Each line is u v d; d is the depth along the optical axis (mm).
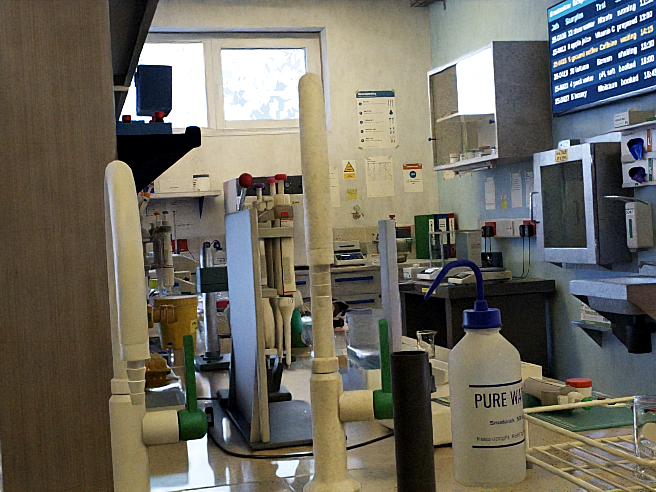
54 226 949
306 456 1087
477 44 6180
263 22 6659
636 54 4346
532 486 915
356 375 1325
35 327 945
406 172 6936
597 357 4962
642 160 4338
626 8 4401
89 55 957
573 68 4895
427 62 6977
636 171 4447
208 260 1850
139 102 1954
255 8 6644
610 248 4567
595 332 4898
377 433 1187
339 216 6806
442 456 1052
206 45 6751
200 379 1713
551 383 1257
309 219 701
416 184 6955
